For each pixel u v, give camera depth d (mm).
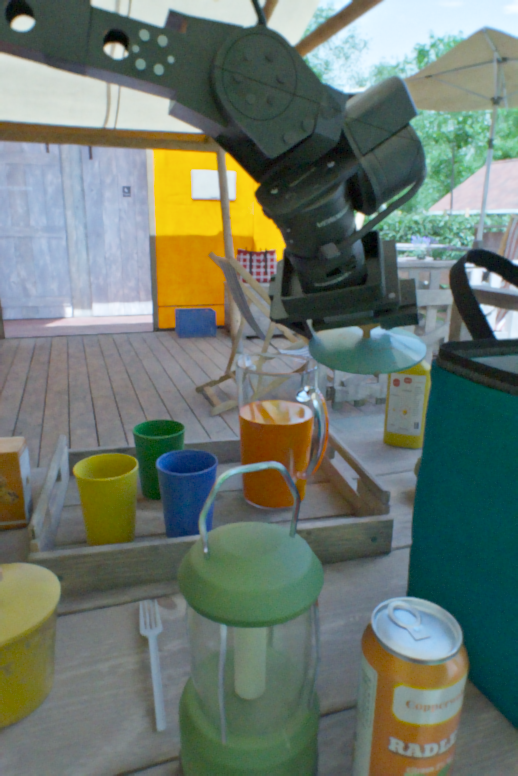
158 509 762
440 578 513
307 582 340
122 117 4611
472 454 460
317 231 387
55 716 452
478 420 451
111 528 648
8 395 3786
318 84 351
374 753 347
